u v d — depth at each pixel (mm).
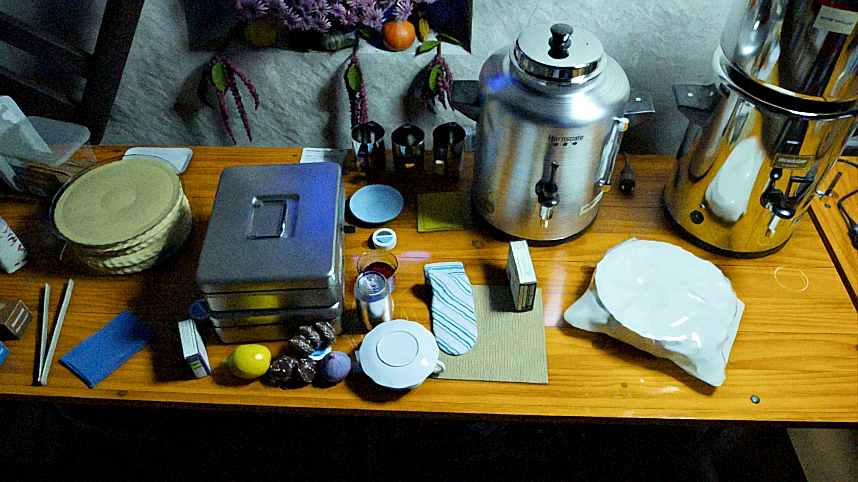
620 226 1367
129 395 1105
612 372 1127
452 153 1426
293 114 1646
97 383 1121
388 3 1356
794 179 1059
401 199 1399
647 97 1202
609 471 1786
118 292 1259
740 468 1784
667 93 1550
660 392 1099
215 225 1133
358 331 1192
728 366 1132
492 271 1287
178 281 1277
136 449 1671
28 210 1420
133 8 1325
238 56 1523
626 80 1162
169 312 1225
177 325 1204
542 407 1083
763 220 1214
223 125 1684
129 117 1677
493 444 1569
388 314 1166
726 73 1109
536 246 1326
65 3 1433
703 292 1158
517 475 1663
